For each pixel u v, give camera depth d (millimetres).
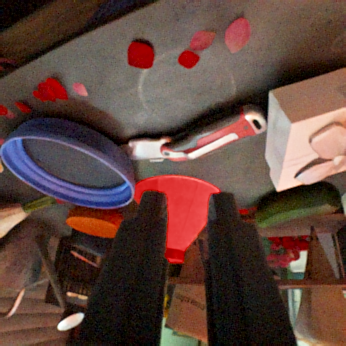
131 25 123
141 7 114
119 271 56
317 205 227
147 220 75
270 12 109
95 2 549
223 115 178
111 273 55
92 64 151
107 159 211
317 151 132
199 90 168
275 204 289
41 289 1044
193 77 157
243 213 388
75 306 679
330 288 315
